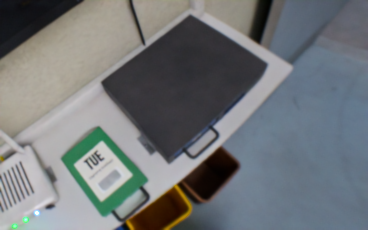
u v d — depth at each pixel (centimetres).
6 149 56.9
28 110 55.4
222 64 46.4
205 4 64.3
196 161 42.8
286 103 126.0
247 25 89.1
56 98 57.6
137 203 42.6
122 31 54.5
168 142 42.1
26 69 48.0
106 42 54.2
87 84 59.3
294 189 100.5
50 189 46.8
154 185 43.4
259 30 100.6
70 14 45.0
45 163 55.2
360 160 97.7
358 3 142.0
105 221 42.7
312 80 125.8
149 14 55.4
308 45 130.8
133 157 48.4
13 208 46.4
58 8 34.0
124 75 54.7
